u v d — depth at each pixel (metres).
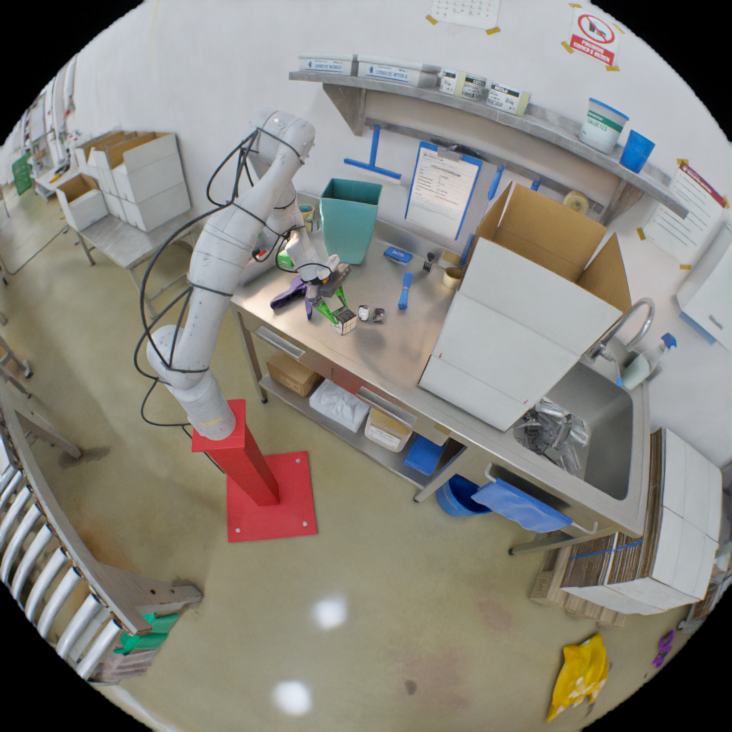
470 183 0.939
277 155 0.423
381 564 1.257
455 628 1.096
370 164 1.052
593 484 0.937
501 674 0.951
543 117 0.700
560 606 1.059
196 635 0.951
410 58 0.765
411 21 0.660
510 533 1.379
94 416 1.465
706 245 0.615
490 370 0.705
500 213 0.742
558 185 0.820
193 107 1.315
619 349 1.019
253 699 0.815
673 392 0.988
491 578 1.241
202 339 0.485
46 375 1.550
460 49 0.673
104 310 1.945
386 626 1.091
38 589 0.405
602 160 0.530
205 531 1.239
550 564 1.264
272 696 0.841
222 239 0.436
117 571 0.662
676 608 1.006
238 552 1.210
